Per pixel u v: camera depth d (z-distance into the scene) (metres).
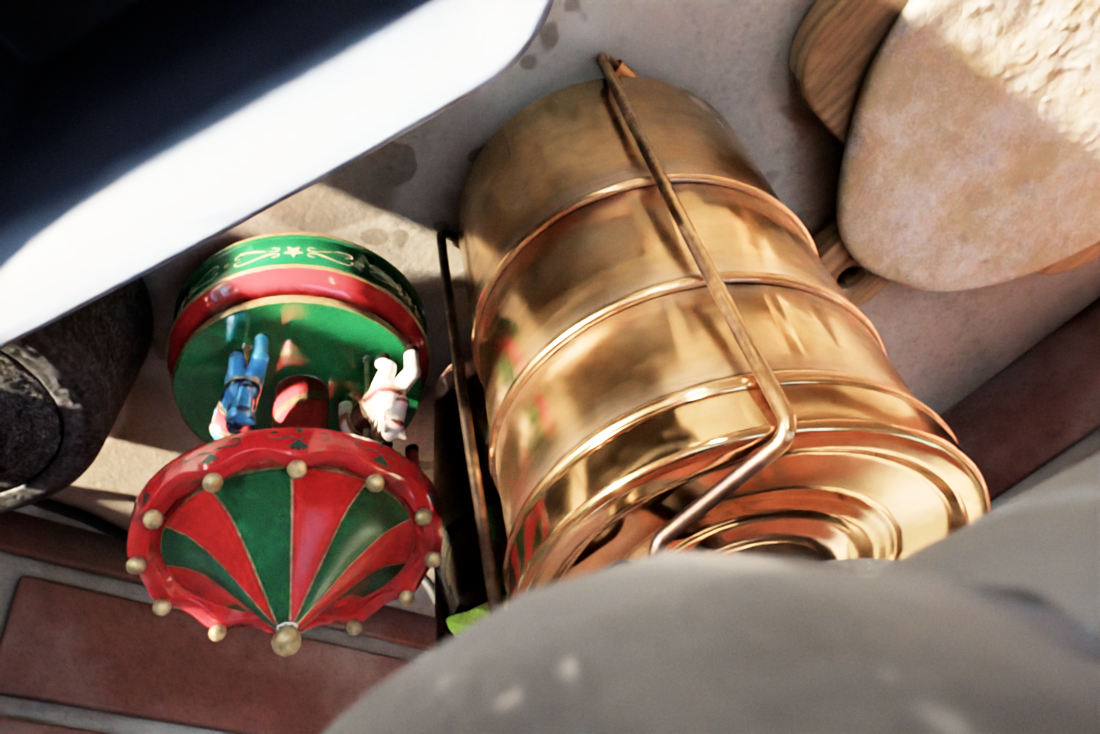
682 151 0.311
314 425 0.353
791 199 0.421
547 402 0.251
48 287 0.231
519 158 0.335
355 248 0.380
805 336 0.240
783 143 0.400
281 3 0.248
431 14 0.212
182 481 0.288
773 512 0.231
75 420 0.339
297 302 0.346
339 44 0.220
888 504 0.238
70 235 0.230
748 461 0.207
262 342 0.332
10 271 0.234
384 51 0.213
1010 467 0.504
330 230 0.390
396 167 0.375
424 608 0.599
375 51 0.214
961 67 0.361
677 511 0.225
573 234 0.287
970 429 0.532
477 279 0.330
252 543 0.295
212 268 0.369
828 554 0.249
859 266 0.433
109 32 0.305
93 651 0.453
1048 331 0.516
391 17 0.217
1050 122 0.386
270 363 0.364
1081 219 0.427
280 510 0.295
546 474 0.235
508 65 0.206
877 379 0.237
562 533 0.220
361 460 0.293
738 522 0.232
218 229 0.223
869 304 0.477
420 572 0.343
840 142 0.386
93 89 0.272
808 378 0.221
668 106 0.339
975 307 0.493
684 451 0.208
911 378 0.524
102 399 0.341
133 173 0.229
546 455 0.241
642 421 0.220
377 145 0.214
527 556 0.230
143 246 0.226
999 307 0.496
